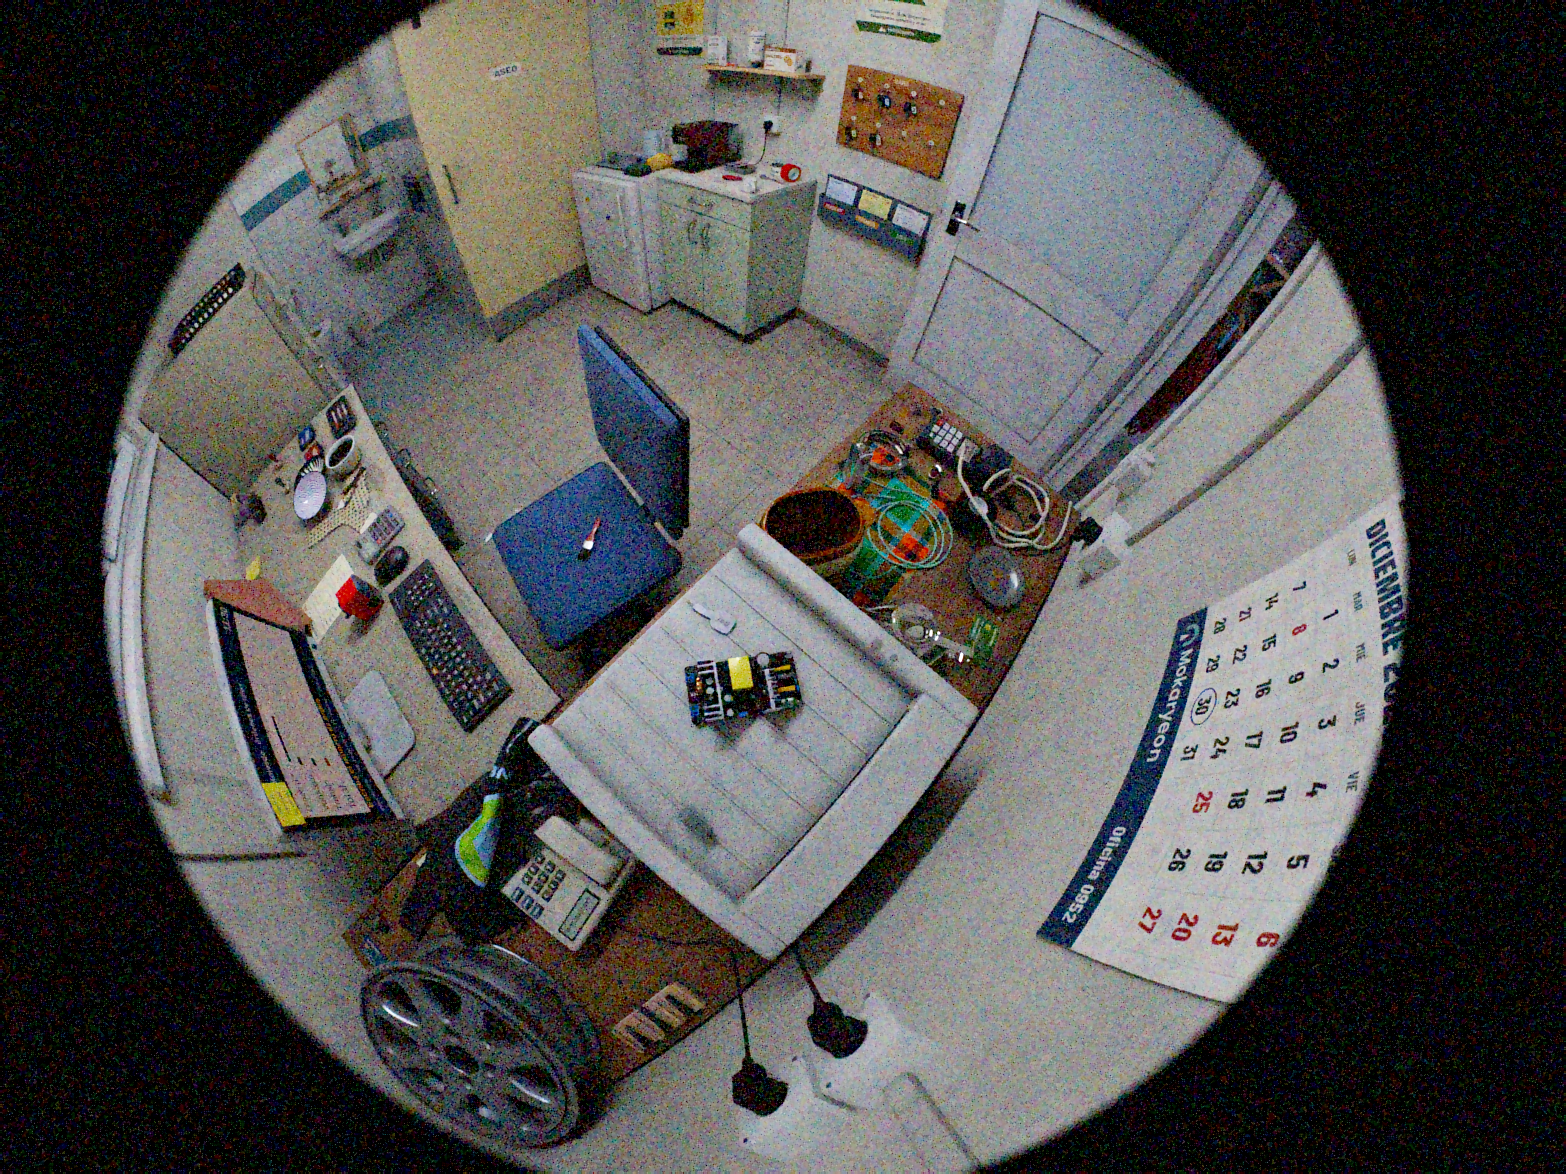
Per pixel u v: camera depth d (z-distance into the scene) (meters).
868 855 0.392
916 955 0.311
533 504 1.291
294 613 0.772
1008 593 0.741
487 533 1.737
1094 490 0.837
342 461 0.925
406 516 0.939
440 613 0.830
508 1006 0.337
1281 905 0.064
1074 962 0.167
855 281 1.948
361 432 1.049
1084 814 0.286
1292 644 0.159
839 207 1.617
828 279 2.044
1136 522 0.563
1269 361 0.303
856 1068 0.176
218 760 0.403
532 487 1.838
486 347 2.225
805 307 2.298
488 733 0.761
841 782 0.446
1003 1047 0.144
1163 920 0.132
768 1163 0.130
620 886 0.492
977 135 0.938
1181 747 0.224
